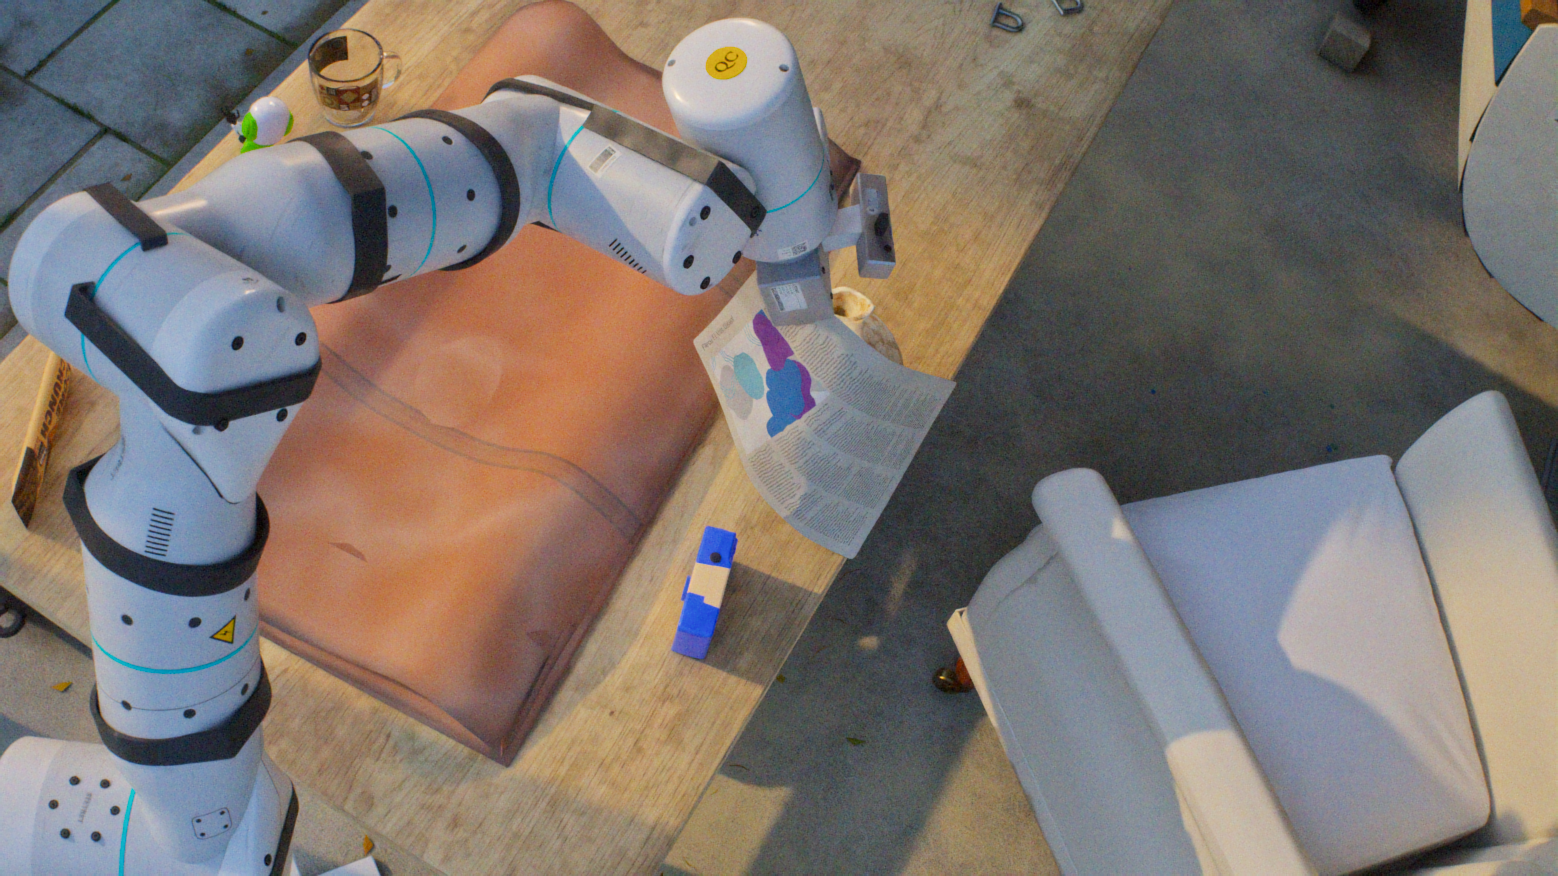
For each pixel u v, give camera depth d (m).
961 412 2.606
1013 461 2.576
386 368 1.560
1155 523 2.009
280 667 1.405
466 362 1.589
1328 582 1.978
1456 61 3.341
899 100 1.898
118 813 0.958
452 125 1.003
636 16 1.892
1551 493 2.753
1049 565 1.963
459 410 1.560
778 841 2.185
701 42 1.084
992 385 2.645
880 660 2.354
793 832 2.195
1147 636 1.744
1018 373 2.667
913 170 1.845
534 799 1.390
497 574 1.425
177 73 2.671
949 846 2.225
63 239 0.814
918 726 2.311
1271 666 1.903
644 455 1.549
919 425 1.531
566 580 1.464
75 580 1.407
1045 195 1.864
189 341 0.762
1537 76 2.052
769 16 1.932
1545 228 2.236
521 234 1.680
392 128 0.976
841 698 2.312
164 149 2.584
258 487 1.448
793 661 2.328
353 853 2.064
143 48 2.686
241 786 0.951
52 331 0.817
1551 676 1.848
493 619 1.411
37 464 1.416
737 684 1.482
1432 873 1.847
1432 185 3.114
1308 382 2.780
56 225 0.822
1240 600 1.944
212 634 0.870
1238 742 1.684
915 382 1.471
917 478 2.526
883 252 1.242
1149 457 2.631
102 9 2.722
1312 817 1.836
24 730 2.053
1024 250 1.814
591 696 1.449
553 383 1.577
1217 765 1.677
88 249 0.806
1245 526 2.013
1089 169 2.939
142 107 2.620
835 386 1.420
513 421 1.555
